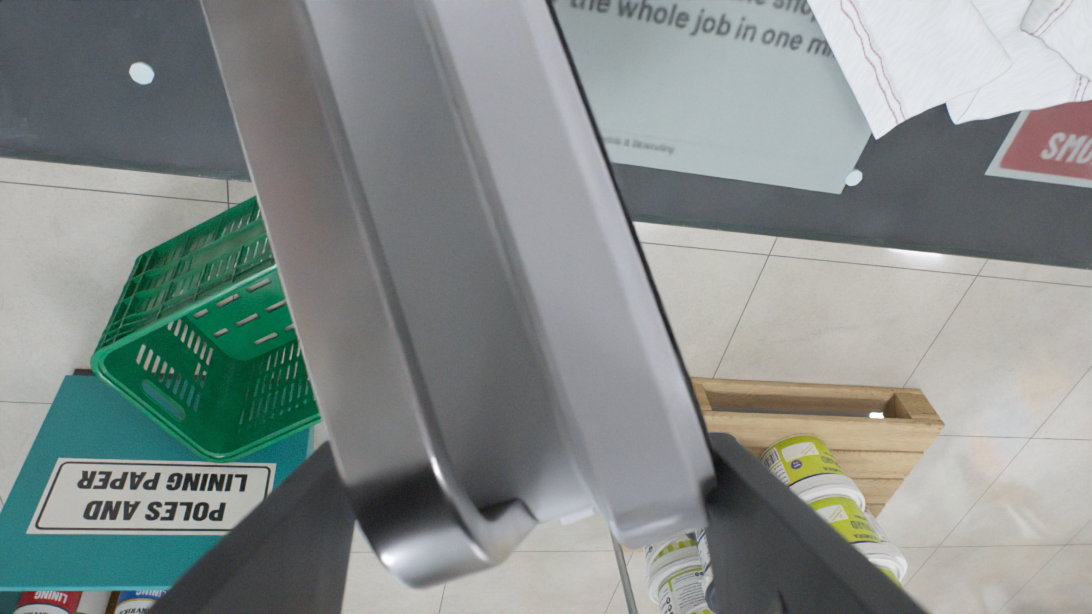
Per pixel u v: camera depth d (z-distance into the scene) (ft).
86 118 1.252
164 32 1.186
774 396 6.994
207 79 1.242
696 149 1.457
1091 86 1.451
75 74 1.205
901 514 8.742
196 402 5.675
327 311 0.280
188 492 5.077
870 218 1.628
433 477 0.270
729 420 6.486
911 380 7.256
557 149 0.305
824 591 0.223
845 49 1.330
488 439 0.372
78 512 4.799
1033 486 8.799
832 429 6.775
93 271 5.231
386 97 0.397
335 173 0.285
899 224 1.650
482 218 0.384
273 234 0.286
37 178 4.757
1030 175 1.615
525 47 0.311
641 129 1.413
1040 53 1.390
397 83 0.397
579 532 8.016
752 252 5.983
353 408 0.275
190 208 5.044
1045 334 7.127
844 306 6.504
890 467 7.282
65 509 4.795
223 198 5.034
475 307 0.380
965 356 7.153
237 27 0.296
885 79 1.378
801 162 1.510
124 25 1.171
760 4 1.297
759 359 6.760
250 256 4.553
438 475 0.270
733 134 1.448
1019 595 10.565
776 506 0.274
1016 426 7.991
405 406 0.273
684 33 1.309
